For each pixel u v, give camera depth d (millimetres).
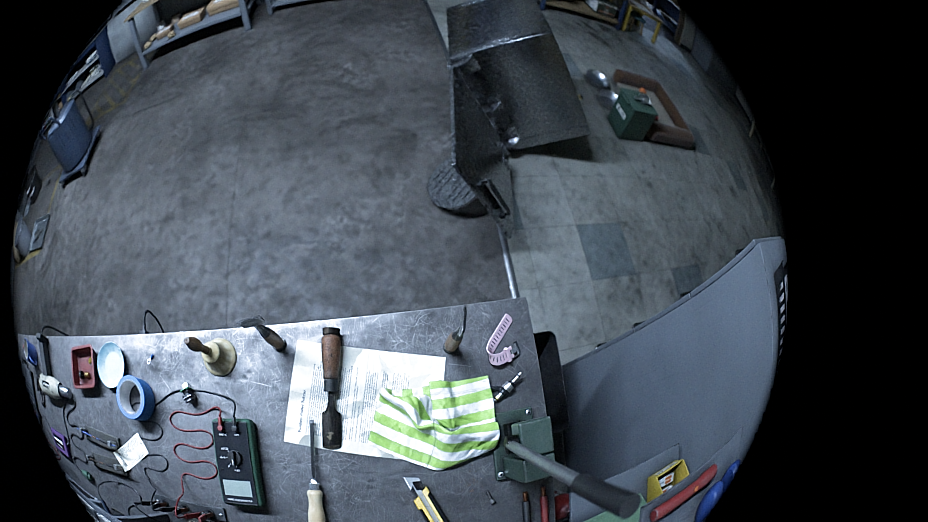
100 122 2318
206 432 722
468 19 1580
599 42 2668
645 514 379
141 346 783
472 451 707
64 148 1726
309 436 732
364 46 2438
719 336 611
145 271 1815
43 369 672
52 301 1723
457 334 684
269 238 1884
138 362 768
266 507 670
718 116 2546
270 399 757
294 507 674
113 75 2622
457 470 711
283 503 676
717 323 622
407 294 1793
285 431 733
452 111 1431
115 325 1698
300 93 2253
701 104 2551
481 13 1552
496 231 1911
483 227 1917
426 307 1771
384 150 2077
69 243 1883
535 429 600
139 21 2303
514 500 684
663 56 2806
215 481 682
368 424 744
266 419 741
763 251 432
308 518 644
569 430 1494
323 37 2495
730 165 2260
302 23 2593
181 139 2145
